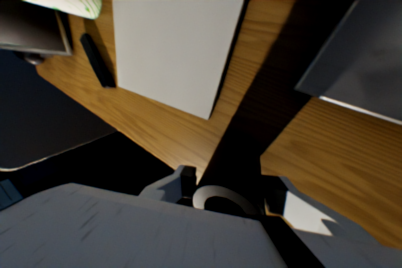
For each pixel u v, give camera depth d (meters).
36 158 0.469
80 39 0.178
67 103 0.582
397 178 0.088
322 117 0.095
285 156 0.116
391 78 0.068
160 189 0.073
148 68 0.144
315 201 0.060
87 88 0.230
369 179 0.095
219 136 0.140
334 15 0.077
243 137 0.122
